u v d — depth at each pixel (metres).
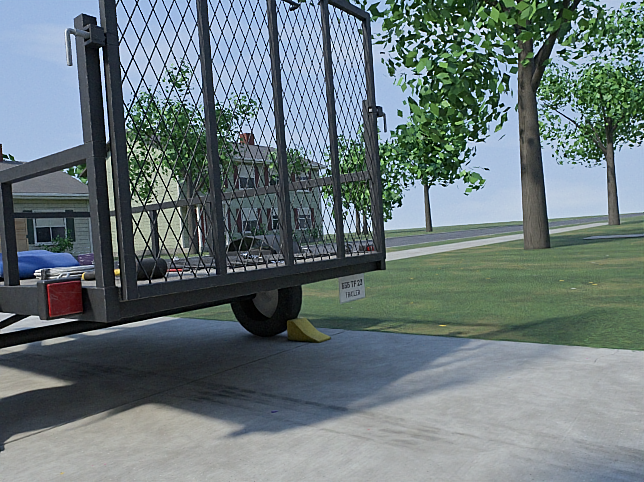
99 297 1.181
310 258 1.967
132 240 1.197
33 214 3.021
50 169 1.301
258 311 2.859
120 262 1.188
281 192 1.621
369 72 2.041
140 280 1.398
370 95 2.045
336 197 1.837
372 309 3.404
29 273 1.910
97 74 1.177
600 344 2.059
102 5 1.170
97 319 1.193
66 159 1.237
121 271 1.188
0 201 1.488
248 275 1.480
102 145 1.179
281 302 2.599
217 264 1.405
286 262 1.626
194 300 1.389
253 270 1.497
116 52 1.185
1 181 1.475
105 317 1.170
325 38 1.825
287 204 1.624
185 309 2.326
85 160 1.207
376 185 2.053
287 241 1.618
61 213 3.148
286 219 1.618
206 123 1.398
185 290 1.307
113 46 1.180
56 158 1.267
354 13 1.978
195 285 1.332
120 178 1.180
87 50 1.161
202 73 1.396
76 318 1.253
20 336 1.783
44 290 1.154
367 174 2.114
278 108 1.610
